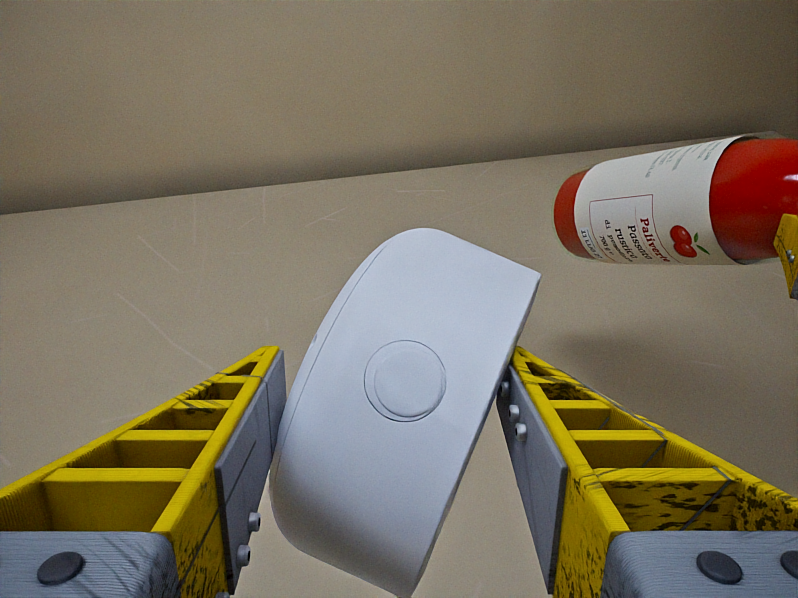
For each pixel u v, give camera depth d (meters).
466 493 0.444
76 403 0.518
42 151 0.778
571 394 0.117
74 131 0.772
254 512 0.109
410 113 0.859
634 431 0.097
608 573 0.072
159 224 0.760
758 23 0.897
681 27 0.873
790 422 0.496
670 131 0.977
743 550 0.068
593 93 0.905
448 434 0.116
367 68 0.807
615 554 0.070
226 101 0.792
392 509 0.119
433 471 0.116
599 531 0.075
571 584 0.086
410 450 0.117
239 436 0.099
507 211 0.779
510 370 0.127
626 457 0.096
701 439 0.482
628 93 0.918
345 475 0.120
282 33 0.758
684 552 0.068
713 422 0.496
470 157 0.924
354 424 0.119
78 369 0.552
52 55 0.715
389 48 0.798
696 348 0.568
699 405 0.511
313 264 0.685
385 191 0.826
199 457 0.088
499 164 0.892
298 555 0.407
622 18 0.845
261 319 0.607
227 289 0.648
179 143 0.811
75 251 0.711
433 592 0.386
